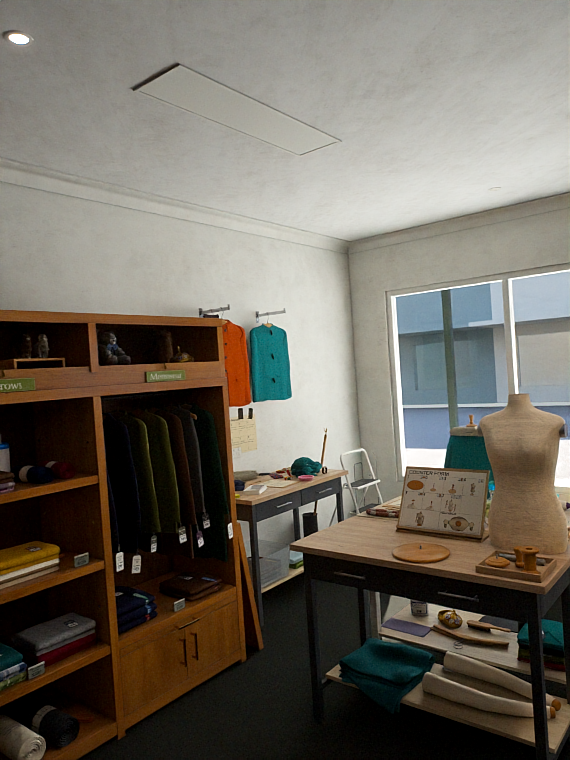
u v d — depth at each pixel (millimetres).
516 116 3219
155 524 3162
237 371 4517
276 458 5206
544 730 2242
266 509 4158
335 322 6019
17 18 2078
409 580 2566
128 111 2848
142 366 3128
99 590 2940
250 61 2468
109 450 3168
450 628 3392
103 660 2952
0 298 3369
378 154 3656
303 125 3126
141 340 3842
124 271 4037
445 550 2596
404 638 3307
